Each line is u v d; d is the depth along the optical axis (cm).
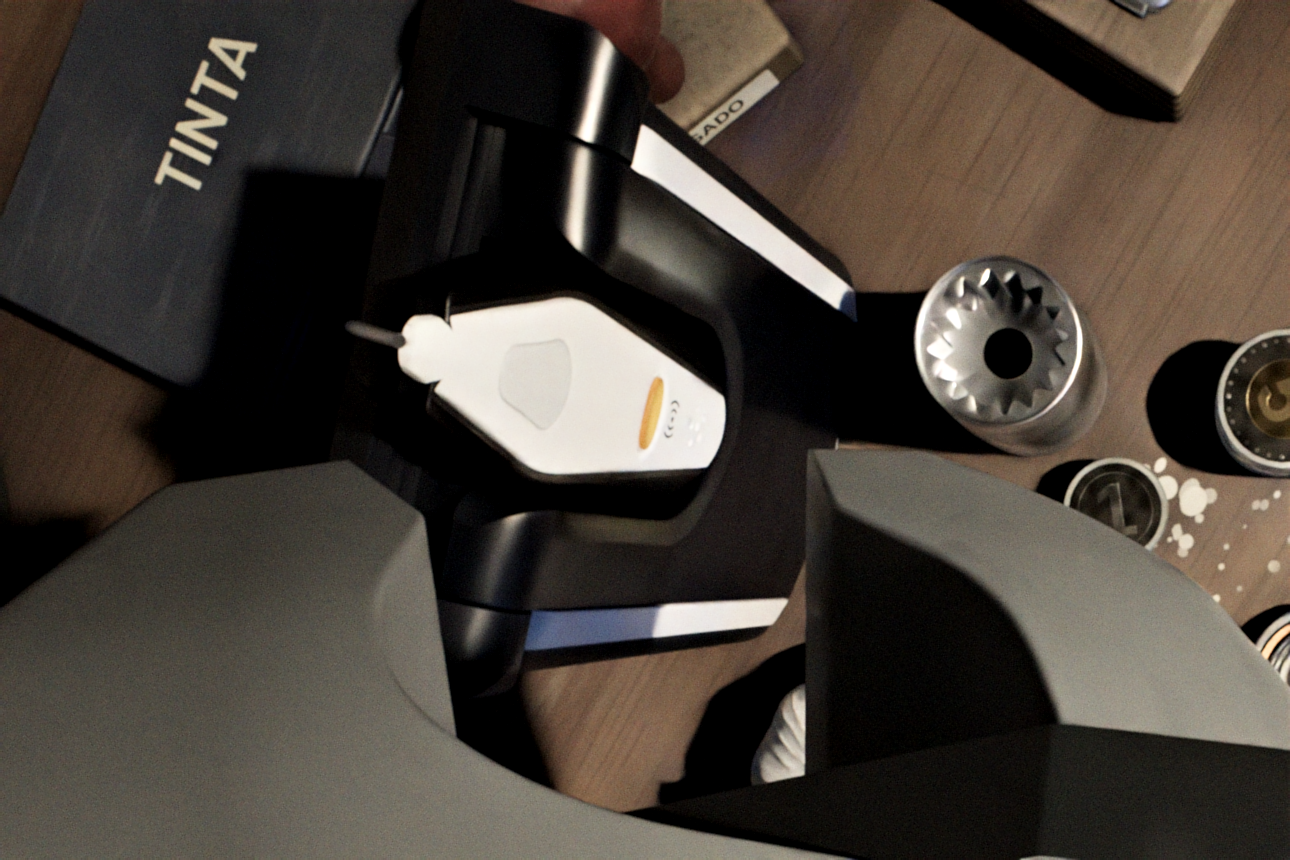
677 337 21.2
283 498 11.9
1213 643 10.4
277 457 30.5
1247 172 28.9
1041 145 29.0
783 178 29.3
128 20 28.0
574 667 30.8
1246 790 8.6
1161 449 29.7
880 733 12.9
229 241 28.5
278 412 29.3
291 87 28.0
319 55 27.9
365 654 9.0
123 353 28.8
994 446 28.7
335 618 9.4
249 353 28.7
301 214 28.3
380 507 11.6
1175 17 26.9
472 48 17.2
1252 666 10.2
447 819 7.7
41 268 28.7
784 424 25.9
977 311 26.2
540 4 22.9
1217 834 8.2
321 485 12.2
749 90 28.1
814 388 27.1
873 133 29.2
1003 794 8.4
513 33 17.1
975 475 14.0
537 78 17.2
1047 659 9.9
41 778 7.6
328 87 28.0
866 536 12.2
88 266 28.6
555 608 19.4
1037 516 12.7
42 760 7.7
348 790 7.8
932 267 29.4
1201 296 29.3
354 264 29.4
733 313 22.3
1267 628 29.3
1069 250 29.3
